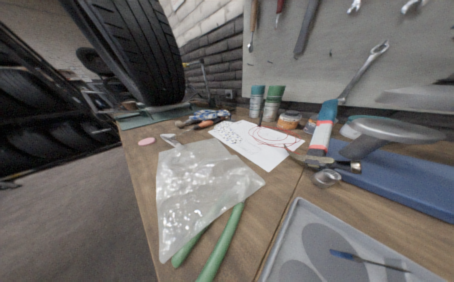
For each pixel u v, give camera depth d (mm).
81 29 451
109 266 563
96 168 1239
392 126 154
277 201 168
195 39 664
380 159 210
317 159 188
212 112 507
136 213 790
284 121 376
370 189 170
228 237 123
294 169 225
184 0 554
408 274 92
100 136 1399
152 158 278
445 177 169
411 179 168
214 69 705
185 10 583
